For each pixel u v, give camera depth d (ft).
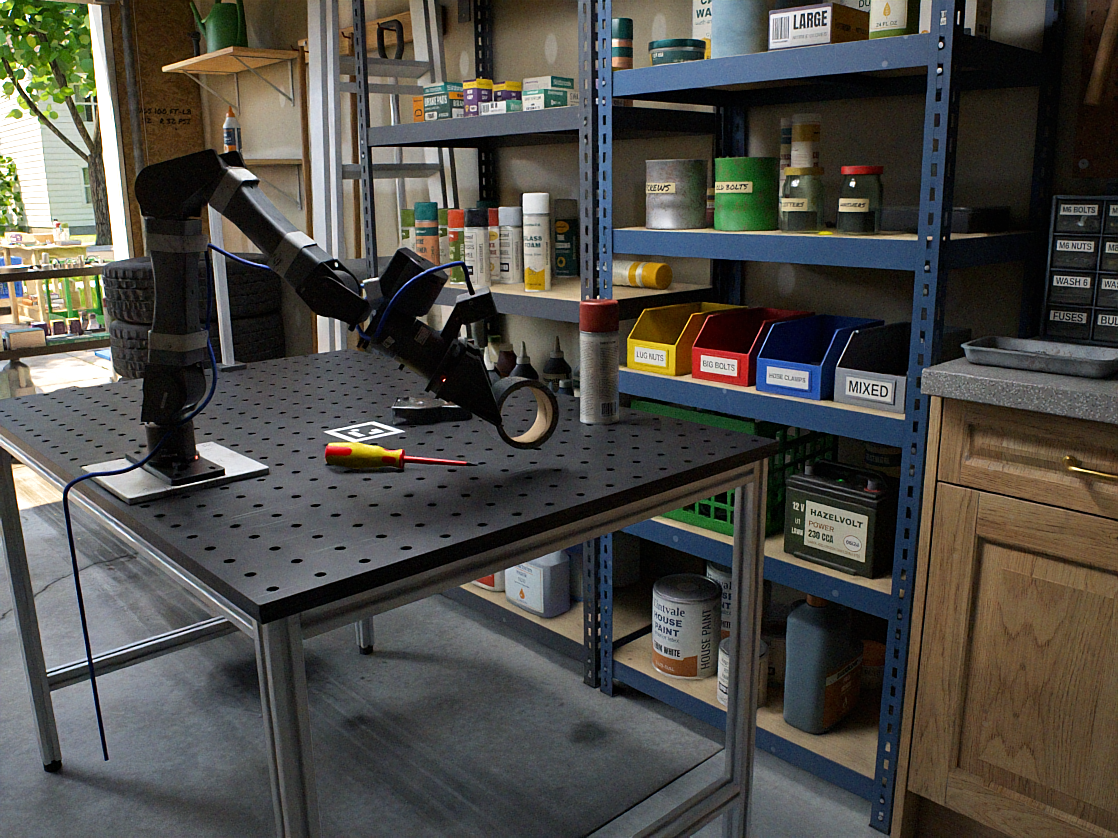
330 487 4.149
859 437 5.483
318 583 3.123
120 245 14.258
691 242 6.130
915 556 5.347
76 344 14.641
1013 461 4.679
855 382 5.558
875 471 5.812
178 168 3.885
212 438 4.991
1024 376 4.566
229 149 12.271
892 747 5.658
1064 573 4.577
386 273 3.941
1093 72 5.331
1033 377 4.540
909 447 5.246
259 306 12.479
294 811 3.223
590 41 6.432
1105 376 4.469
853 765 5.967
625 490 4.048
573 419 5.279
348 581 3.175
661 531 6.784
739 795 5.199
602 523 4.072
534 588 8.120
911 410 5.198
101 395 6.116
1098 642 4.497
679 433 4.947
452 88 8.609
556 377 8.806
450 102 7.812
